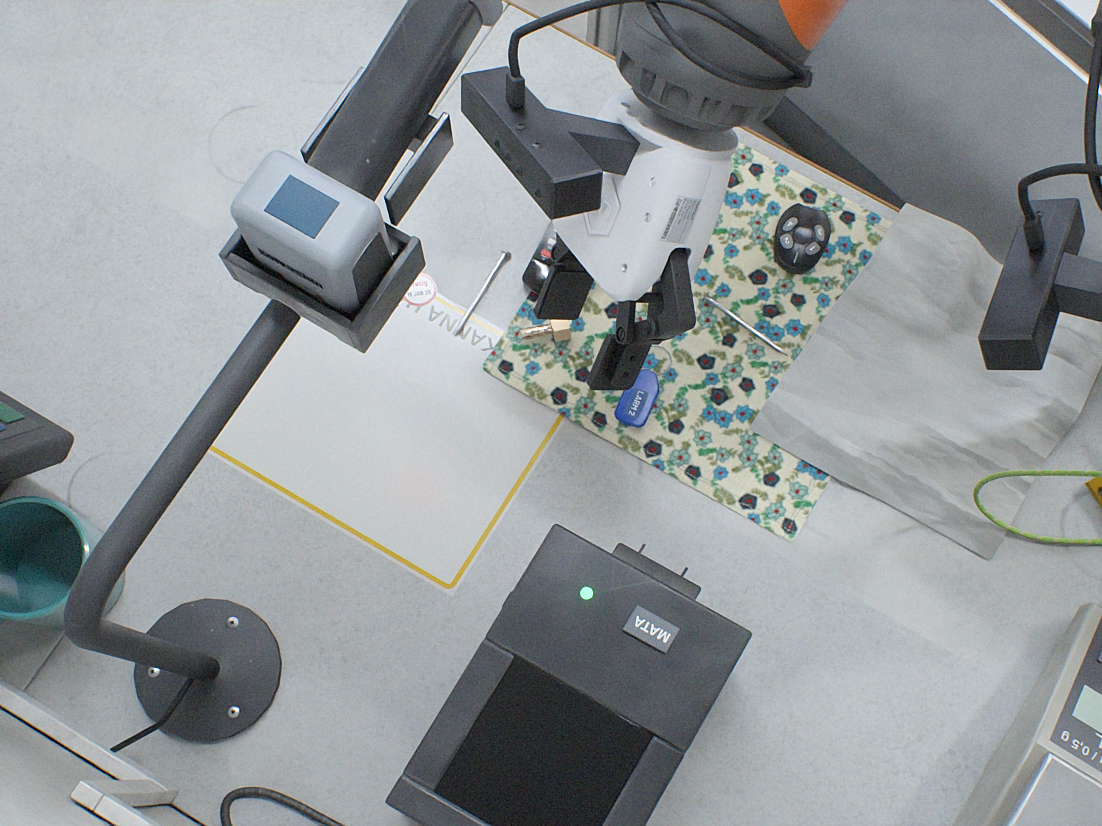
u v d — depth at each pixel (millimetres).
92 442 1049
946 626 1026
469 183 1103
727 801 995
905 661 1020
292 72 1123
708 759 1001
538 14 2136
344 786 993
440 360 1068
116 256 1084
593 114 1118
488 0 699
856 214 1100
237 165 1103
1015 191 1809
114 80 1119
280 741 999
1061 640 1006
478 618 1022
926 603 1030
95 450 1047
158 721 974
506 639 887
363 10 1137
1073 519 1047
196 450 716
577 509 1043
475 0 694
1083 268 800
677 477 1048
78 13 1132
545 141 777
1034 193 1809
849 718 1010
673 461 1051
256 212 681
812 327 1077
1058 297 798
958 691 1015
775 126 1916
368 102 694
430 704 1007
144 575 1026
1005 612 1030
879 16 1865
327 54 1127
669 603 894
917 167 1815
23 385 1058
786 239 1081
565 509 1042
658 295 868
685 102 788
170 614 1011
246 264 732
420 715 1005
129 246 1086
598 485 1047
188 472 717
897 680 1017
